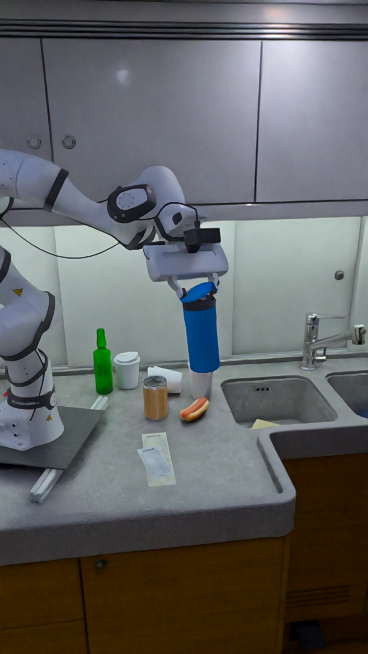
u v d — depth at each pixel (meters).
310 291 1.910
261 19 1.380
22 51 1.337
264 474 1.324
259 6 1.368
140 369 1.895
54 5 1.310
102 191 1.485
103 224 1.266
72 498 1.246
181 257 1.128
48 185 1.177
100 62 1.368
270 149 1.502
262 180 1.531
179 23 1.360
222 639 1.334
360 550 1.682
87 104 1.399
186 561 1.226
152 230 1.247
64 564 1.183
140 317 1.839
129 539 1.162
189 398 1.700
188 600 1.271
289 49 1.414
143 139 1.449
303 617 1.760
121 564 1.204
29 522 1.129
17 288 1.314
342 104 1.483
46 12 1.313
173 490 1.269
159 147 1.462
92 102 1.399
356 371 1.886
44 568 1.179
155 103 1.420
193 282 1.817
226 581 1.265
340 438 1.493
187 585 1.253
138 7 1.334
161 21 1.353
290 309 1.926
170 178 1.168
